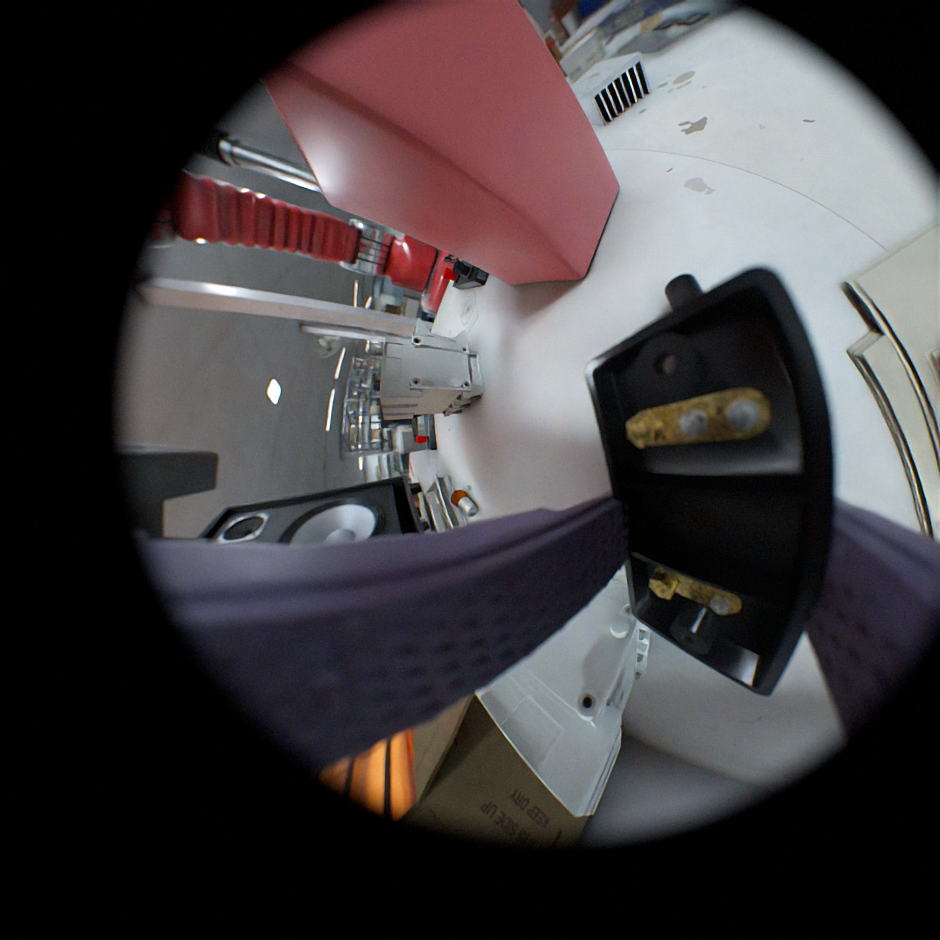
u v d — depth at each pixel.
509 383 0.124
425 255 0.300
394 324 0.850
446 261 0.156
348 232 0.148
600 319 0.078
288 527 0.143
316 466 1.429
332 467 2.003
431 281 0.338
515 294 0.119
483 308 0.152
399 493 0.496
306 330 1.064
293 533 0.144
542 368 0.103
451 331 0.215
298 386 1.104
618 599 0.060
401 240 0.249
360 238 0.180
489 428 0.144
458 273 0.140
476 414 0.160
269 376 0.610
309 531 0.180
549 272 0.081
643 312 0.065
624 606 0.053
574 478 0.091
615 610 0.054
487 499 0.157
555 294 0.095
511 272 0.092
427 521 0.575
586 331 0.083
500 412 0.132
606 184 0.052
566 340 0.091
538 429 0.106
